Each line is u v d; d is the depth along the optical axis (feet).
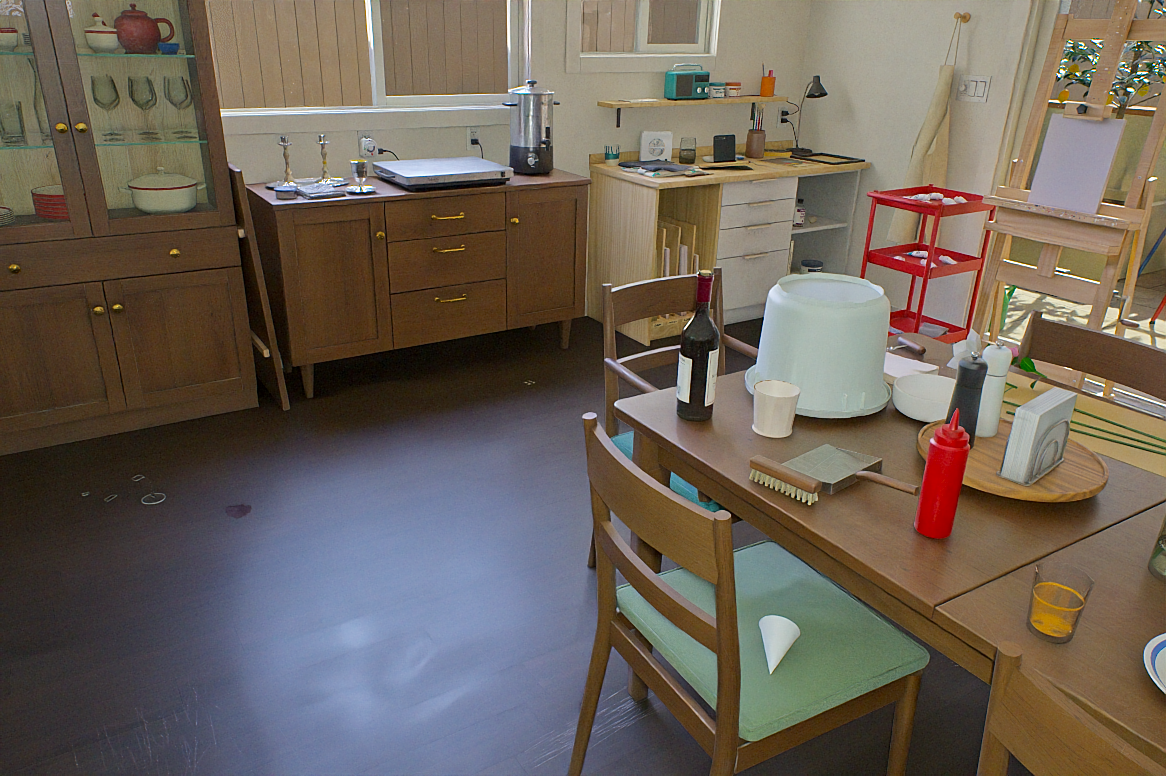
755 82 15.997
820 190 16.448
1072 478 4.974
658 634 5.293
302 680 7.028
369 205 11.424
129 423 11.012
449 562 8.559
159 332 10.780
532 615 7.834
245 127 11.694
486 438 11.075
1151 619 3.987
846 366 5.710
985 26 13.414
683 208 14.860
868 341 5.694
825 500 4.879
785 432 5.601
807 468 5.214
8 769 6.203
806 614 5.439
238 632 7.550
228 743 6.427
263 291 11.024
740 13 15.313
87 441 10.766
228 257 10.877
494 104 13.636
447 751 6.387
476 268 12.558
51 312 10.107
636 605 5.524
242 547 8.729
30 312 10.000
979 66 13.602
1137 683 3.600
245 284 11.667
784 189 14.757
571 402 12.169
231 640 7.455
